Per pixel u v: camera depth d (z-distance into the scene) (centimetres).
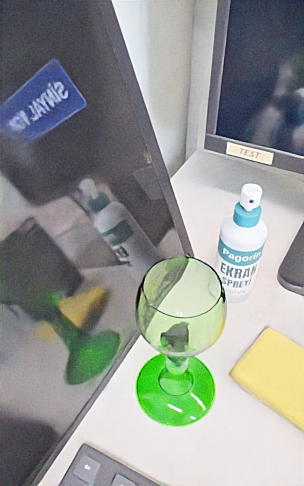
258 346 41.2
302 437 37.5
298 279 48.0
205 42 57.9
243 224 39.7
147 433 37.9
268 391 38.2
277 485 34.9
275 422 38.4
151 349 43.6
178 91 60.2
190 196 59.8
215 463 36.1
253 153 46.7
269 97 42.0
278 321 45.6
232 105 44.3
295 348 41.0
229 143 47.2
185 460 36.3
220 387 40.7
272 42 38.5
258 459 36.3
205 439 37.5
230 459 36.3
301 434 37.6
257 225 40.5
